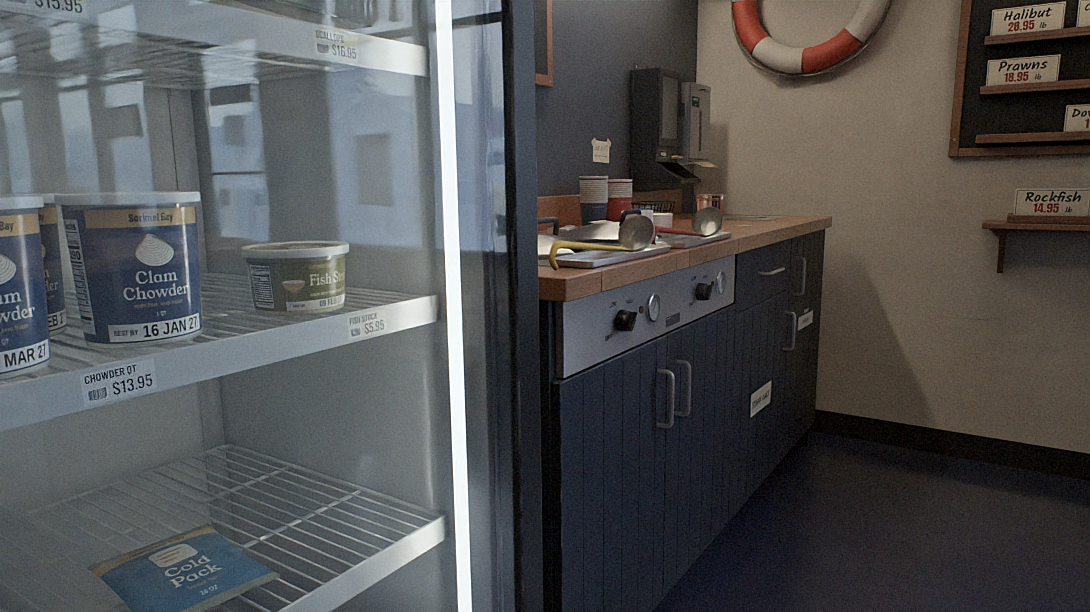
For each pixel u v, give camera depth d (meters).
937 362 2.689
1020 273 2.500
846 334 2.857
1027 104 2.402
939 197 2.602
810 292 2.564
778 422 2.356
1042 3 2.339
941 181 2.591
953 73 2.519
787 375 2.399
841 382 2.896
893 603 1.793
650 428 1.504
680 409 1.634
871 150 2.703
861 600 1.807
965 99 2.498
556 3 2.123
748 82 2.918
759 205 2.971
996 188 2.501
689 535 1.755
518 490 0.887
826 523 2.206
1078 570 1.930
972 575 1.912
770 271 2.129
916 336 2.716
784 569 1.953
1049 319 2.474
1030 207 2.316
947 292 2.635
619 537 1.426
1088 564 1.958
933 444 2.739
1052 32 2.298
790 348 2.300
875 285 2.768
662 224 2.174
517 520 0.895
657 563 1.601
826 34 2.728
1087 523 2.185
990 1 2.415
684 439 1.671
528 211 0.846
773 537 2.125
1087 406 2.451
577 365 1.231
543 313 1.176
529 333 0.870
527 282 0.857
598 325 1.281
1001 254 2.459
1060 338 2.464
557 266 1.211
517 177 0.821
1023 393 2.550
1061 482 2.474
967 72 2.482
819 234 2.601
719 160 3.036
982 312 2.582
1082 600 1.795
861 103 2.698
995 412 2.608
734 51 2.931
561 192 2.237
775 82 2.859
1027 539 2.095
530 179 0.843
